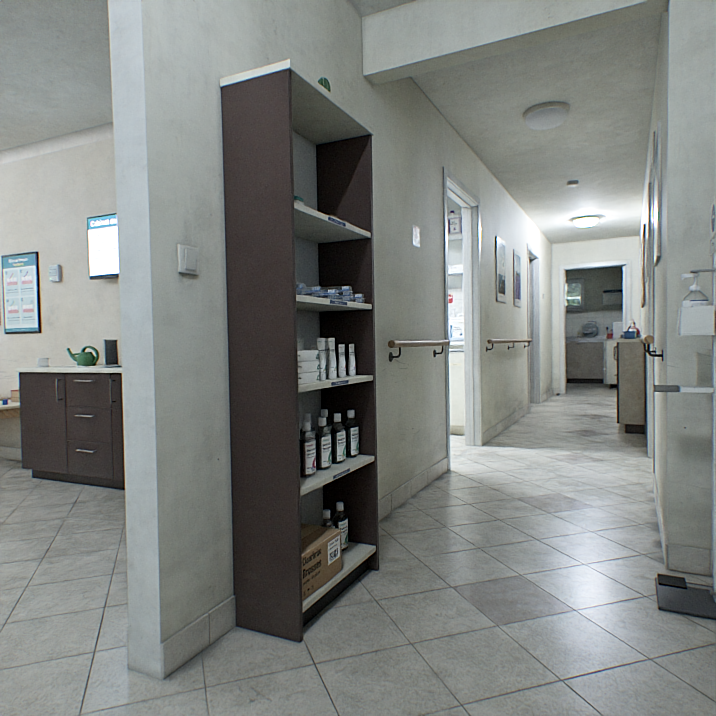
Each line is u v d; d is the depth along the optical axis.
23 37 2.846
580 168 5.147
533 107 3.750
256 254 1.728
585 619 1.823
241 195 1.745
